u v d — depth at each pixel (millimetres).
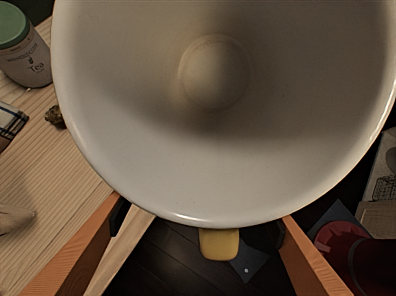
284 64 101
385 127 1670
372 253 434
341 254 498
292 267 61
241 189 80
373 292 426
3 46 291
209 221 69
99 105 68
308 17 67
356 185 1466
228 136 127
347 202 1414
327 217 587
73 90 56
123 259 320
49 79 379
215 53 138
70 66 54
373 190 1351
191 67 143
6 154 341
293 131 86
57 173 344
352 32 52
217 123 144
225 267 1174
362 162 1533
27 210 294
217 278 1151
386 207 1133
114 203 70
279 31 91
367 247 455
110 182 65
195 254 1172
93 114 65
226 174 93
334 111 65
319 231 561
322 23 62
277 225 70
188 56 140
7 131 334
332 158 60
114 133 74
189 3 90
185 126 131
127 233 332
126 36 75
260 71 131
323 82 71
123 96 85
